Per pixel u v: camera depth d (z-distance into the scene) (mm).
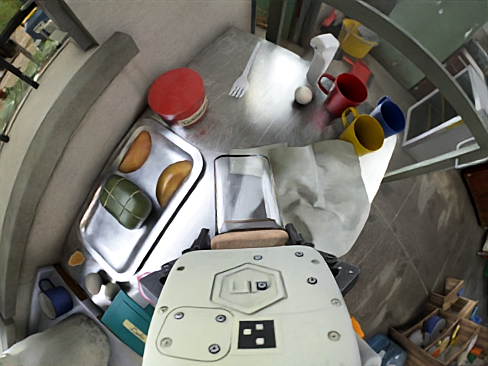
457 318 603
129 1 198
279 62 446
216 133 422
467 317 564
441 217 1172
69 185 345
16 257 201
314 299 77
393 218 1201
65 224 383
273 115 424
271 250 124
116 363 324
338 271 122
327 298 76
